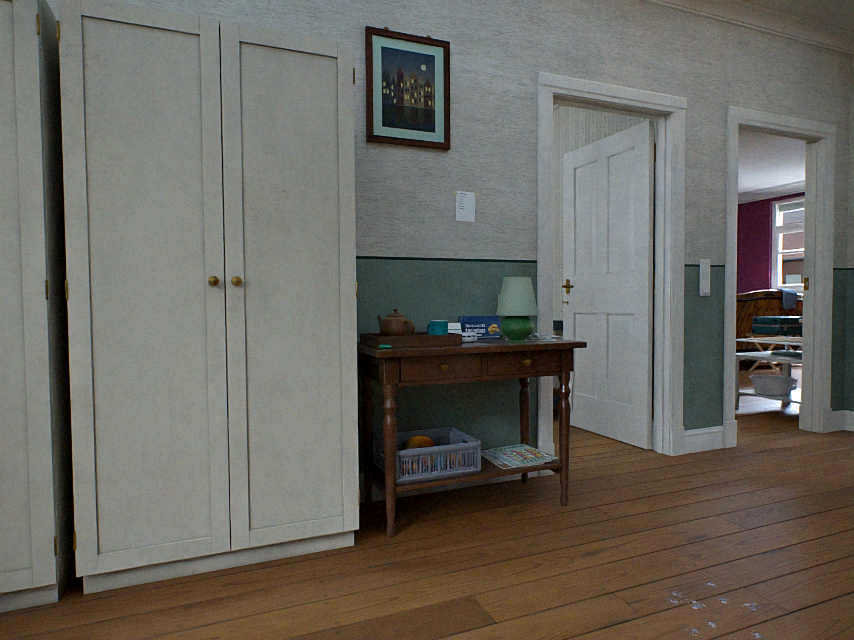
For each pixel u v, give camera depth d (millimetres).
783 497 2550
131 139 1720
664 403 3272
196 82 1786
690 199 3253
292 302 1925
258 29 1847
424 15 2578
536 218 2848
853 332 3799
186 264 1792
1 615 1631
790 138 3647
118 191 1711
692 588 1753
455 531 2201
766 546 2047
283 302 1913
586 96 2932
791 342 4233
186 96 1776
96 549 1711
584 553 2001
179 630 1549
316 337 1961
